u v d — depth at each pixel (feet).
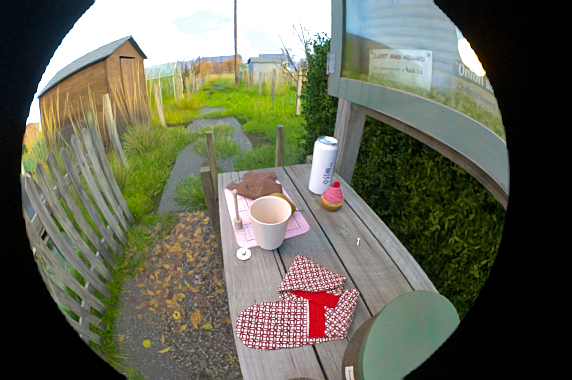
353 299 0.860
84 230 2.464
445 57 0.593
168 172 7.174
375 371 0.349
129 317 2.462
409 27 0.751
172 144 9.310
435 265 1.723
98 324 1.767
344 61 1.268
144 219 4.993
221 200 1.727
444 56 0.597
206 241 4.478
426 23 0.592
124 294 2.890
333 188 1.531
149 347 2.033
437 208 1.685
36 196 1.254
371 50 1.211
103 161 3.494
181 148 9.370
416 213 2.195
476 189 1.136
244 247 1.265
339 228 1.414
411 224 2.167
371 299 0.877
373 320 0.585
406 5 0.652
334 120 3.897
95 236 2.790
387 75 1.142
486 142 0.362
